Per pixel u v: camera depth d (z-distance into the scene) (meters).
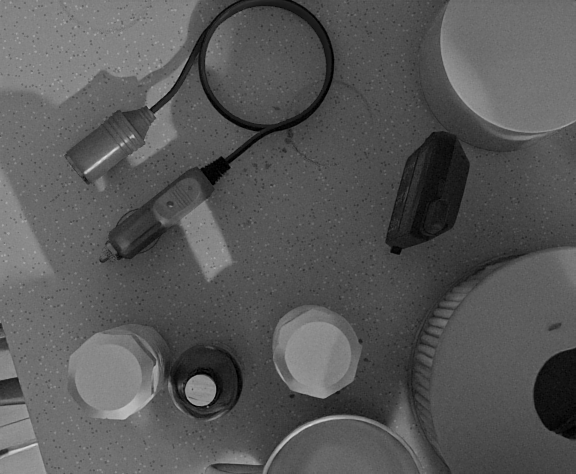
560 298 0.530
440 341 0.529
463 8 0.553
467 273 0.619
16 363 0.616
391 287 0.624
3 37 0.623
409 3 0.631
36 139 0.621
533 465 0.526
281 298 0.621
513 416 0.527
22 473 1.499
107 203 0.621
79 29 0.625
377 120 0.628
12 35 0.624
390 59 0.629
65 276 0.618
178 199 0.604
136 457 0.615
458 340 0.528
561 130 0.630
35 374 0.615
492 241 0.626
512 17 0.551
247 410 0.618
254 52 0.627
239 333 0.620
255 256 0.622
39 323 0.617
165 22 0.627
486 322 0.529
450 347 0.528
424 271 0.624
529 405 0.528
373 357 0.621
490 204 0.627
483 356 0.528
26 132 0.621
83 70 0.624
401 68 0.629
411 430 0.620
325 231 0.624
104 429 0.615
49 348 0.616
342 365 0.511
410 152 0.627
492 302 0.529
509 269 0.530
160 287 0.620
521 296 0.530
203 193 0.605
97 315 0.618
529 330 0.529
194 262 0.621
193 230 0.622
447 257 0.625
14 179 0.620
